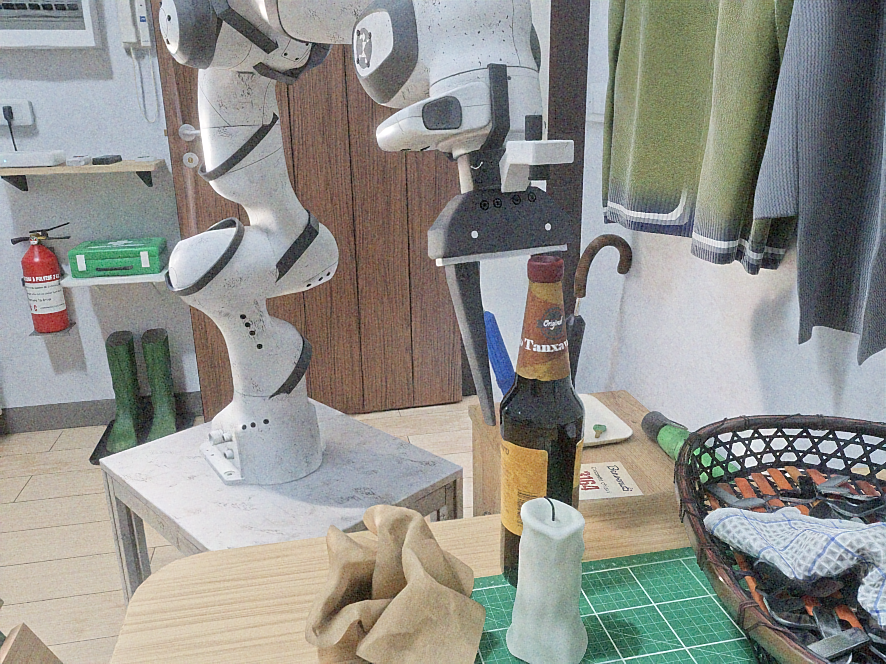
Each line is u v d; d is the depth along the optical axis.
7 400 2.583
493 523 0.704
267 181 1.009
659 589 0.601
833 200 0.814
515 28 0.545
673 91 1.145
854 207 0.825
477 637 0.526
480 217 0.560
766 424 0.696
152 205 2.492
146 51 2.351
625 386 1.516
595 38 1.531
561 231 0.596
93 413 2.650
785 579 0.516
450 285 0.569
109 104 2.374
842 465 0.903
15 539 1.978
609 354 1.584
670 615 0.571
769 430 1.043
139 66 2.360
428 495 1.112
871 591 0.474
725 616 0.569
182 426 2.643
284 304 2.530
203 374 2.533
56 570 1.844
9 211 2.406
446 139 0.556
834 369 0.904
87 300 2.539
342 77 2.359
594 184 1.595
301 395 1.123
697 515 0.536
